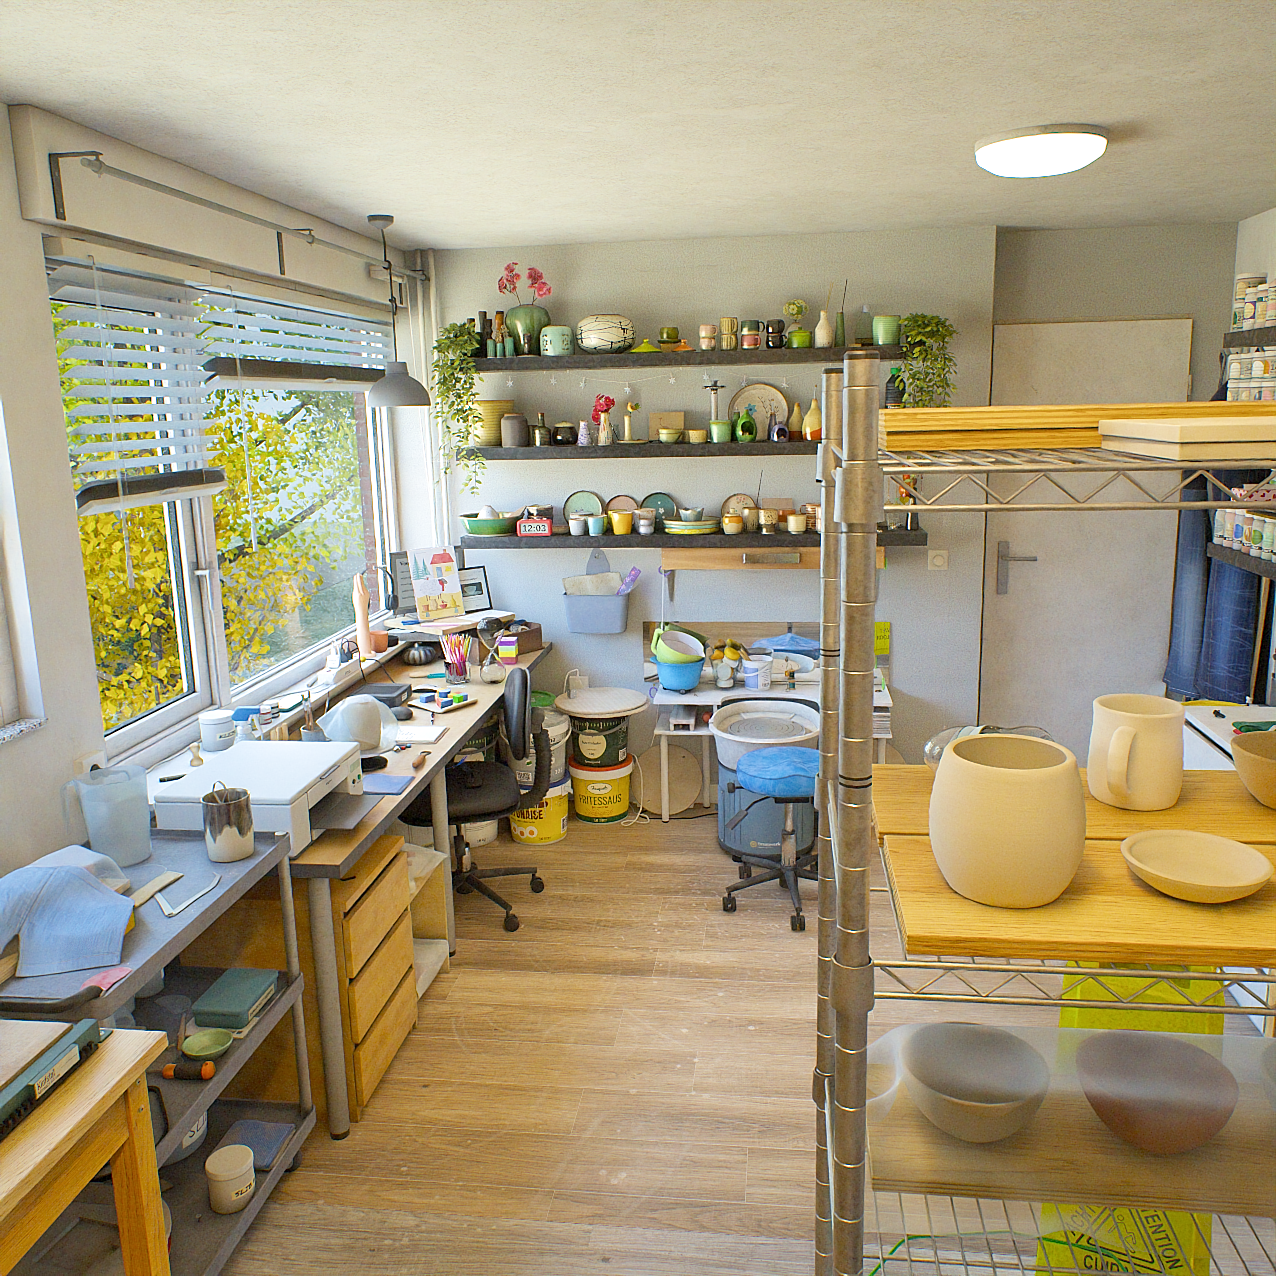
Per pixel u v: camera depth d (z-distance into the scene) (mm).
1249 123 2743
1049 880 870
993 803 863
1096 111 2590
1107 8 1896
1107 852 992
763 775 3704
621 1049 3050
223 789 2421
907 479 4239
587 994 3338
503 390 4668
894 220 4119
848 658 795
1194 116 2660
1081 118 2653
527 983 3410
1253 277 3718
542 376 4636
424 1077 2944
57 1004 1732
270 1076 2767
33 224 2399
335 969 2631
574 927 3768
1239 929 845
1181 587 4483
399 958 3002
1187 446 757
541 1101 2831
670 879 4129
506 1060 3012
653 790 4806
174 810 2566
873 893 3971
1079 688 4777
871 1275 1339
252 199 3285
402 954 3025
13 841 2339
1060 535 4659
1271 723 3265
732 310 4485
